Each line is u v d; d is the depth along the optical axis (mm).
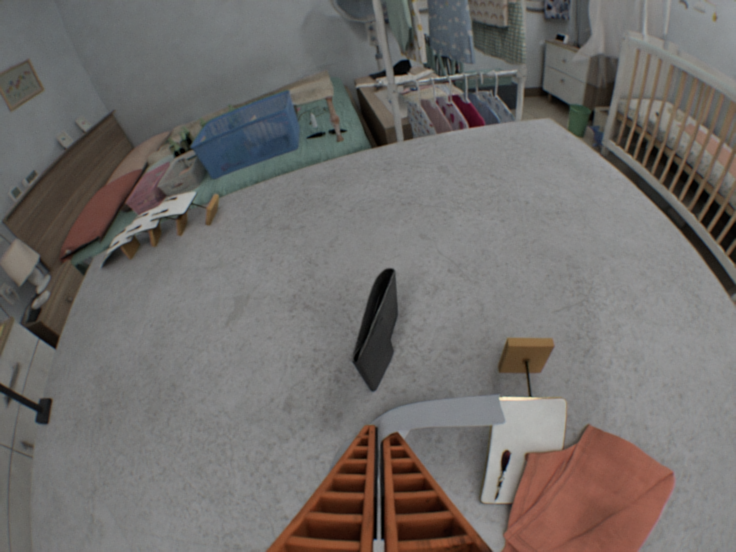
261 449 292
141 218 575
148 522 232
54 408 358
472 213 457
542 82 2228
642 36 846
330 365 346
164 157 1565
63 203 1240
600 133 1607
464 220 451
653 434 200
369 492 63
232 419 319
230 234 550
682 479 152
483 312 349
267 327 397
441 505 57
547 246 389
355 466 79
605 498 169
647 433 204
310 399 323
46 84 988
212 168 1167
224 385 351
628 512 152
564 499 186
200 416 327
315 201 555
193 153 1316
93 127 1473
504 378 294
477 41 765
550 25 1767
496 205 459
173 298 473
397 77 1491
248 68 1850
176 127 1930
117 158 1805
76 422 335
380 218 489
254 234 532
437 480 244
